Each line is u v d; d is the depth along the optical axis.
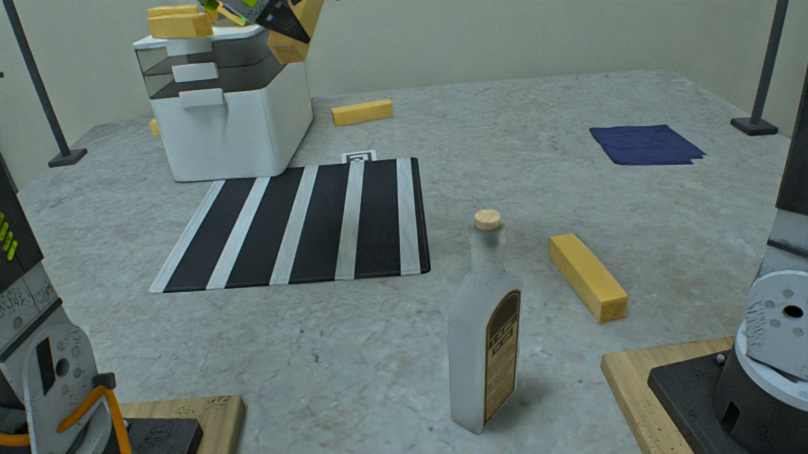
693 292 0.538
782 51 1.309
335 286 0.596
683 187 0.728
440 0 1.189
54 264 0.681
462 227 0.682
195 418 0.408
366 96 1.182
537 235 0.653
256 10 0.427
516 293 0.379
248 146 0.821
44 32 1.140
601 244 0.626
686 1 1.225
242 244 0.683
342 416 0.441
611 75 1.196
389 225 0.695
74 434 0.307
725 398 0.356
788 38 1.290
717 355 0.420
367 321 0.542
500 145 0.895
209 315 0.568
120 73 1.211
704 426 0.364
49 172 0.967
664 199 0.704
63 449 0.297
